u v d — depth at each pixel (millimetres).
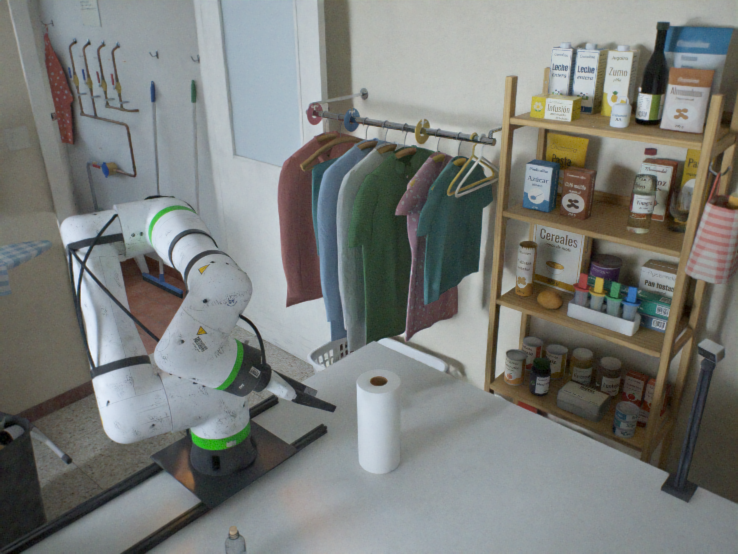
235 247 3470
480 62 2349
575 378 2348
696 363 2181
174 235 1369
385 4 2538
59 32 4309
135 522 1402
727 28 1742
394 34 2556
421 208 2203
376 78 2685
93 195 4639
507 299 2252
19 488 2105
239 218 3356
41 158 2674
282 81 2820
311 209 2565
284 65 2780
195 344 1174
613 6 1991
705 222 1676
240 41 2930
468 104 2438
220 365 1212
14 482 2080
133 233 1468
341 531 1371
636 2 1945
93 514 1425
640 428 2156
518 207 2152
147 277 4257
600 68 1979
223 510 1430
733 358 2095
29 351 2851
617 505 1426
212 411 1425
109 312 1406
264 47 2831
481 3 2273
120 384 1359
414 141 2660
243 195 3266
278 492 1477
